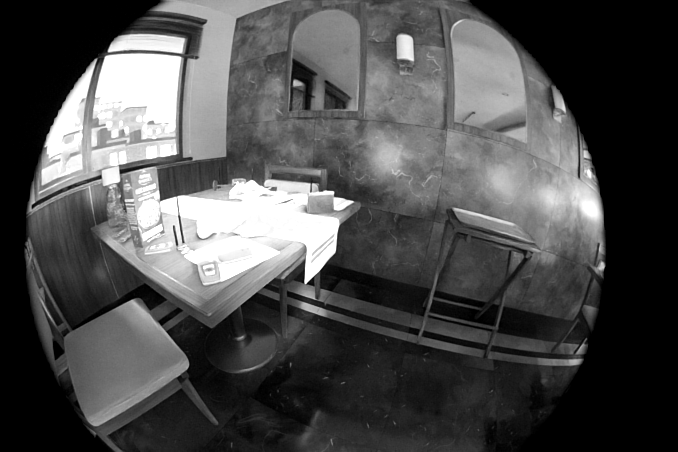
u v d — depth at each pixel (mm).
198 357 1040
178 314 1321
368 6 943
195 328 1233
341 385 969
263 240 605
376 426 758
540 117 765
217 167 1867
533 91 705
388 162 1395
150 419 633
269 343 1175
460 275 1432
